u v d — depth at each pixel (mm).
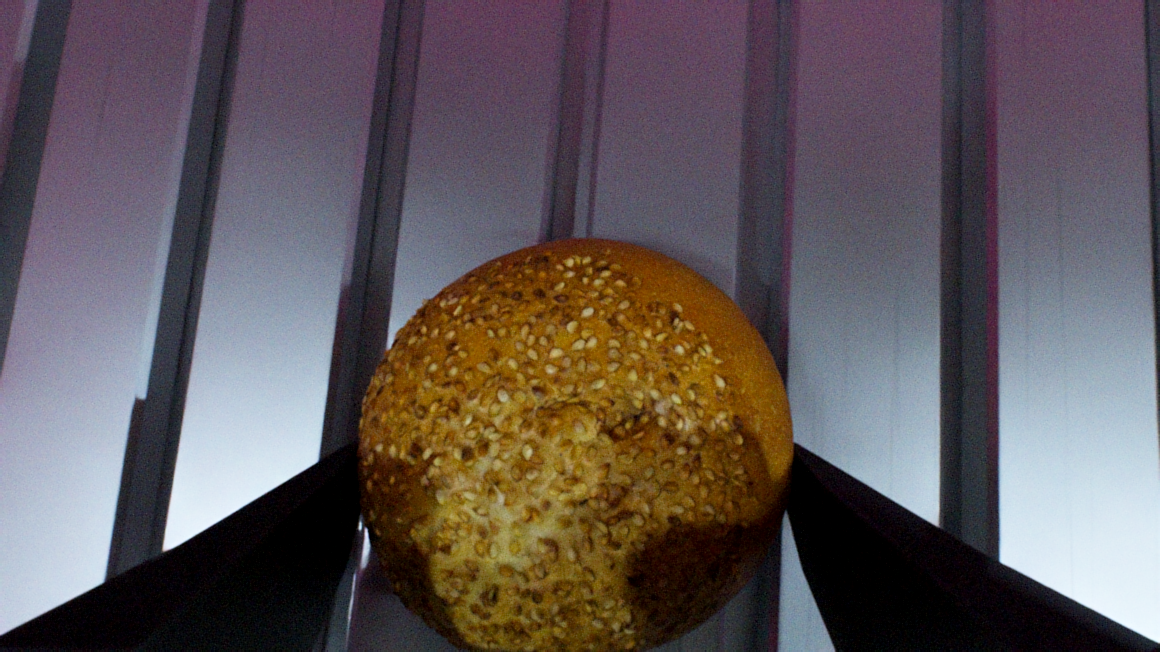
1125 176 135
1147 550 125
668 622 103
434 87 145
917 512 128
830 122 139
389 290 140
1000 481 128
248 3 150
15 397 140
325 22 148
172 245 145
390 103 158
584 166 153
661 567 97
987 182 137
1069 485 127
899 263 135
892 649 90
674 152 140
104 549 135
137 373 139
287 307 140
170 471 148
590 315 103
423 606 104
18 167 152
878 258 135
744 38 143
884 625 91
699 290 112
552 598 97
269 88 147
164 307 144
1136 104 137
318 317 139
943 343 133
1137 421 128
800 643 126
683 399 99
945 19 143
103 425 138
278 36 148
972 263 140
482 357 102
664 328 103
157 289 142
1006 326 132
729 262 136
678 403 99
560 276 108
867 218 136
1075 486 127
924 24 141
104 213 144
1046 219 134
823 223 136
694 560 98
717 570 100
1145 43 151
